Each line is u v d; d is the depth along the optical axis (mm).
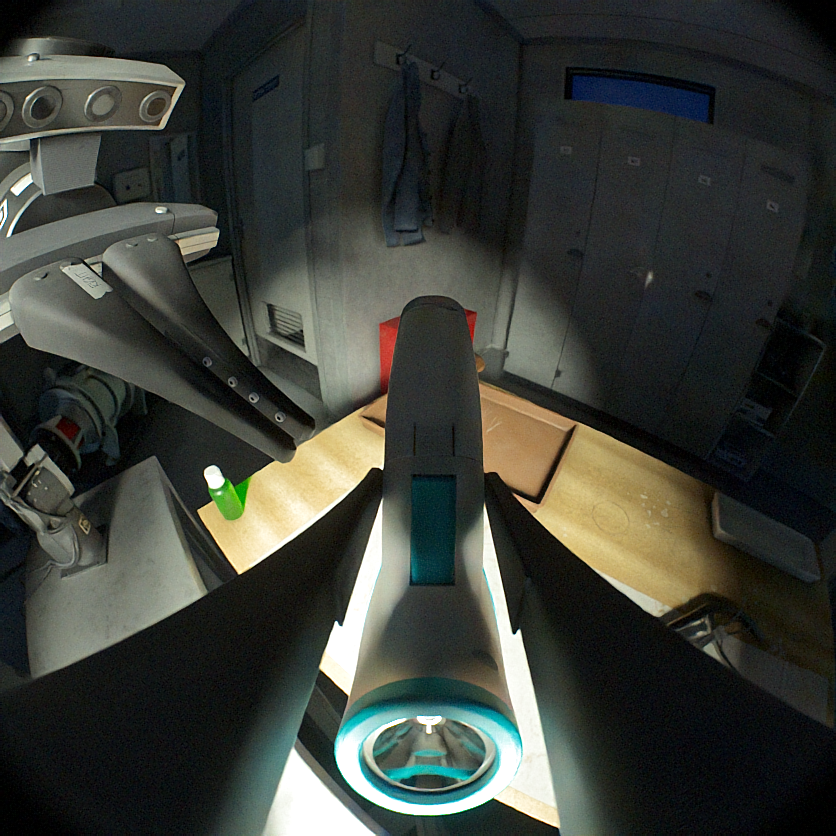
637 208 1177
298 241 1379
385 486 84
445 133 1236
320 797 155
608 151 1109
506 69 1272
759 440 1282
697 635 256
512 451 537
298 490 453
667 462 1566
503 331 2522
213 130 1325
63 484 265
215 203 1657
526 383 2130
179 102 1158
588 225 1383
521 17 922
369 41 704
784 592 260
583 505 444
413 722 50
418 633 63
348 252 1183
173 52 869
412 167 1016
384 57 774
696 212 993
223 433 1643
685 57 711
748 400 1191
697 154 839
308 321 1619
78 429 1014
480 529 79
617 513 429
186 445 1540
